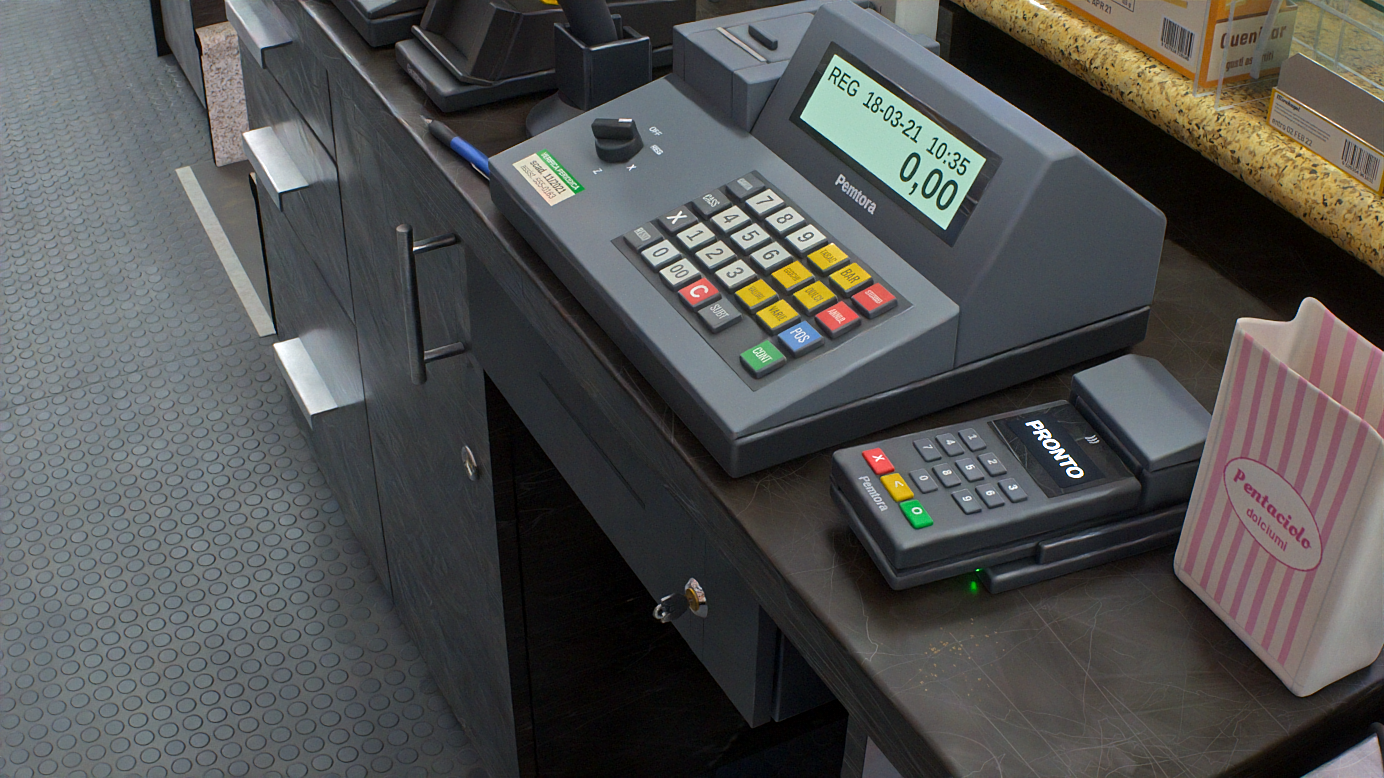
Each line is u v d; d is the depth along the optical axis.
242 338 2.469
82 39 3.476
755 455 0.820
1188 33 1.001
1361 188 0.898
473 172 1.101
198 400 2.335
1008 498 0.754
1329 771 0.662
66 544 2.065
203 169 2.932
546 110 1.139
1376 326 0.957
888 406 0.847
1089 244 0.854
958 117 0.859
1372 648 0.703
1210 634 0.736
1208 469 0.725
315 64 1.476
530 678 1.442
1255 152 0.951
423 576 1.641
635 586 1.439
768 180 0.953
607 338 0.935
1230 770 0.668
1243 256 1.023
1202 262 1.015
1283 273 1.006
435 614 1.642
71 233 2.744
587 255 0.936
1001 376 0.878
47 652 1.898
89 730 1.795
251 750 1.783
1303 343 0.716
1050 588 0.764
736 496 0.820
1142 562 0.779
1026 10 1.121
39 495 2.148
